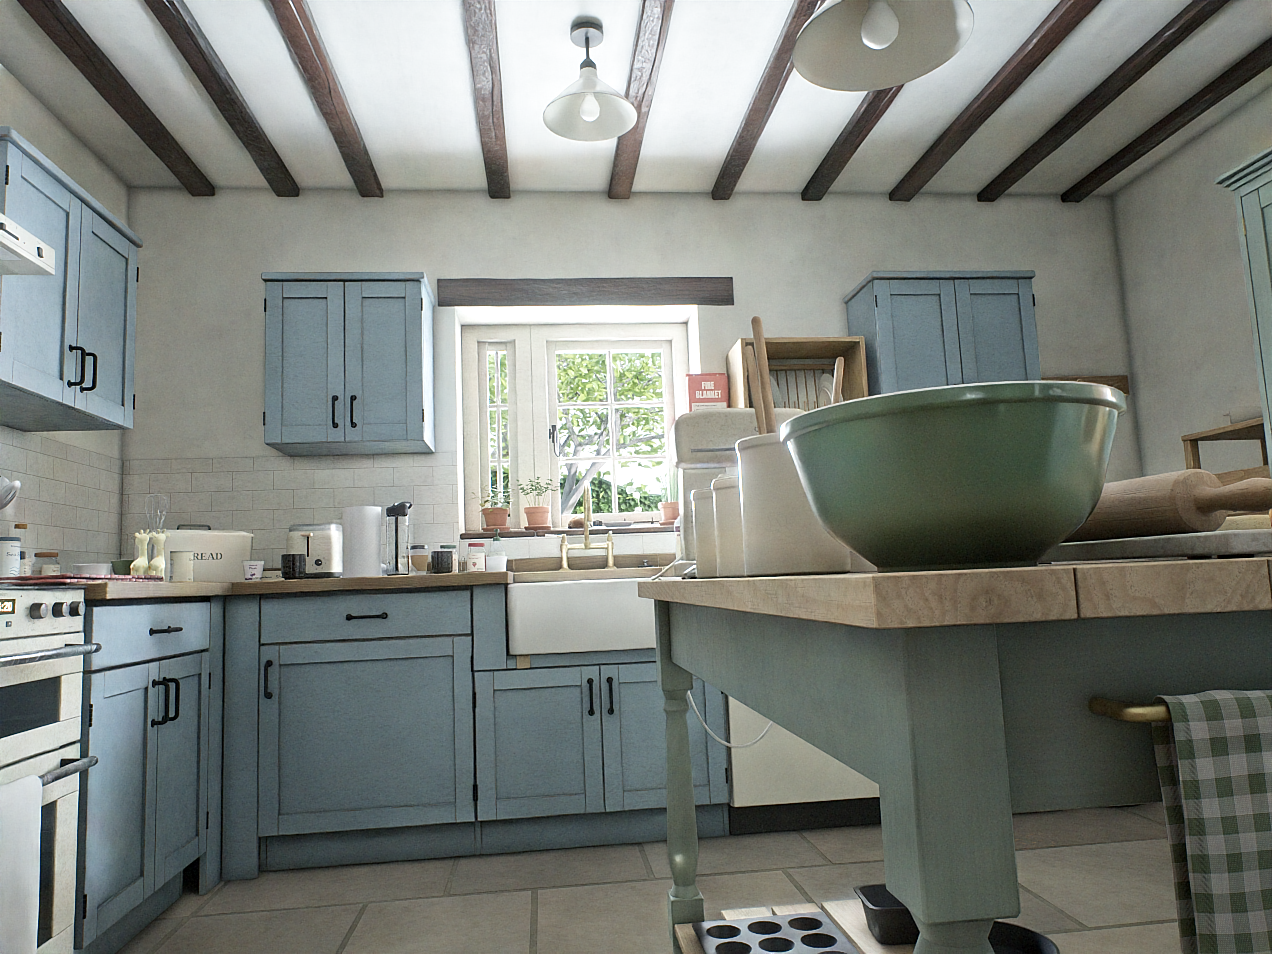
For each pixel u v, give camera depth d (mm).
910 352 3477
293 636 2830
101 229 2634
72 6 2451
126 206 3509
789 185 3773
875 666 652
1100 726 633
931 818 588
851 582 609
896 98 3111
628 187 3649
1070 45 2836
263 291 3546
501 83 2865
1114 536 852
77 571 2413
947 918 581
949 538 704
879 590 571
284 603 2840
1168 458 3701
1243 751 588
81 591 1965
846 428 717
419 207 3659
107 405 2640
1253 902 576
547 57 2782
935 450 679
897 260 3863
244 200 3583
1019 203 3962
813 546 1024
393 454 3514
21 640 1727
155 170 3406
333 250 3598
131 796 2173
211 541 2955
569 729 2897
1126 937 2044
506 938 2189
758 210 3821
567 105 2676
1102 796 626
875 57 1521
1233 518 975
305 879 2706
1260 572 601
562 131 2722
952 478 678
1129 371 3918
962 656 604
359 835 2844
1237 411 2928
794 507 1030
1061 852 2661
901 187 3768
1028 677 631
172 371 3469
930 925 597
